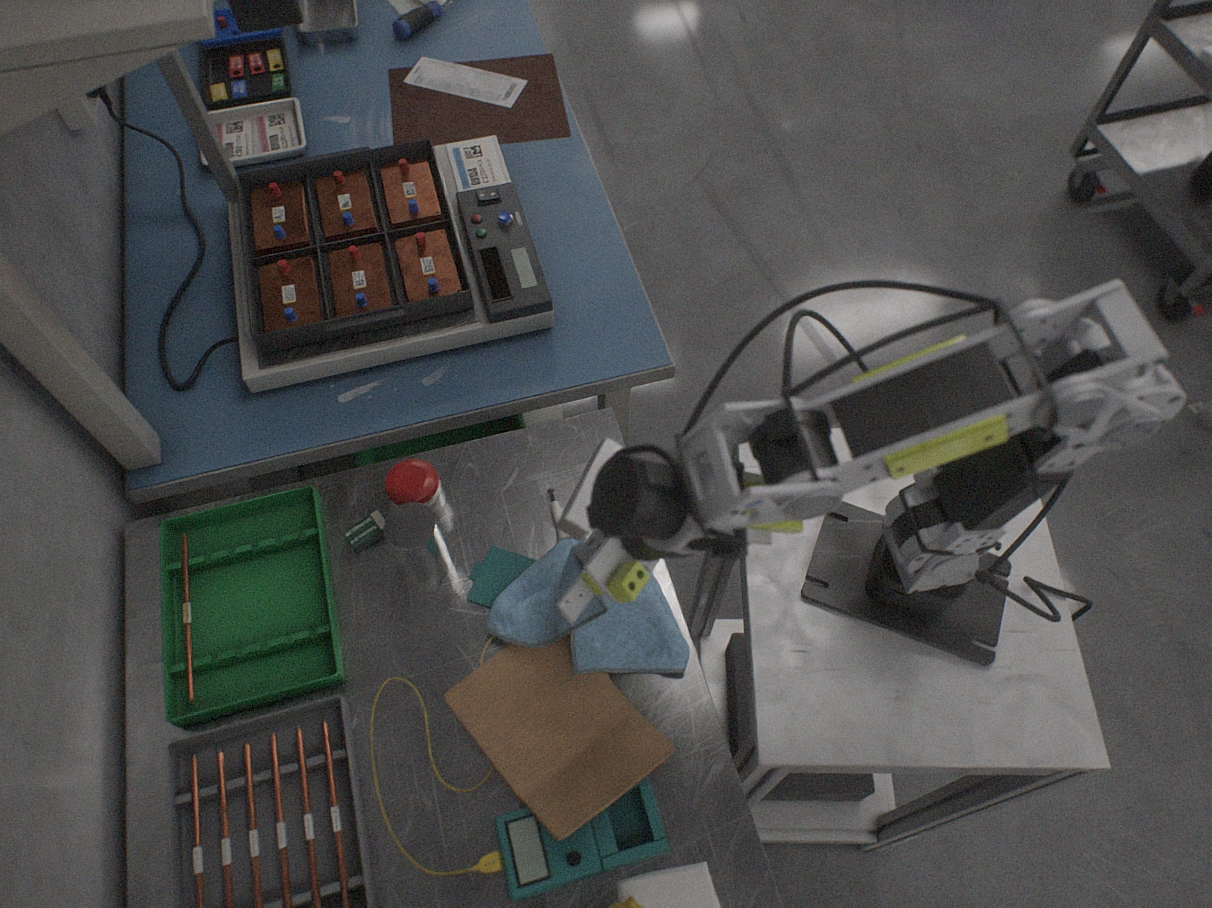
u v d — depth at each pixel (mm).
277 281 1127
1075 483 1976
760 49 2769
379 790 868
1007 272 2301
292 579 976
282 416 1090
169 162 1320
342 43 1476
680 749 893
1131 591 1844
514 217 1188
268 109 1371
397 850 840
